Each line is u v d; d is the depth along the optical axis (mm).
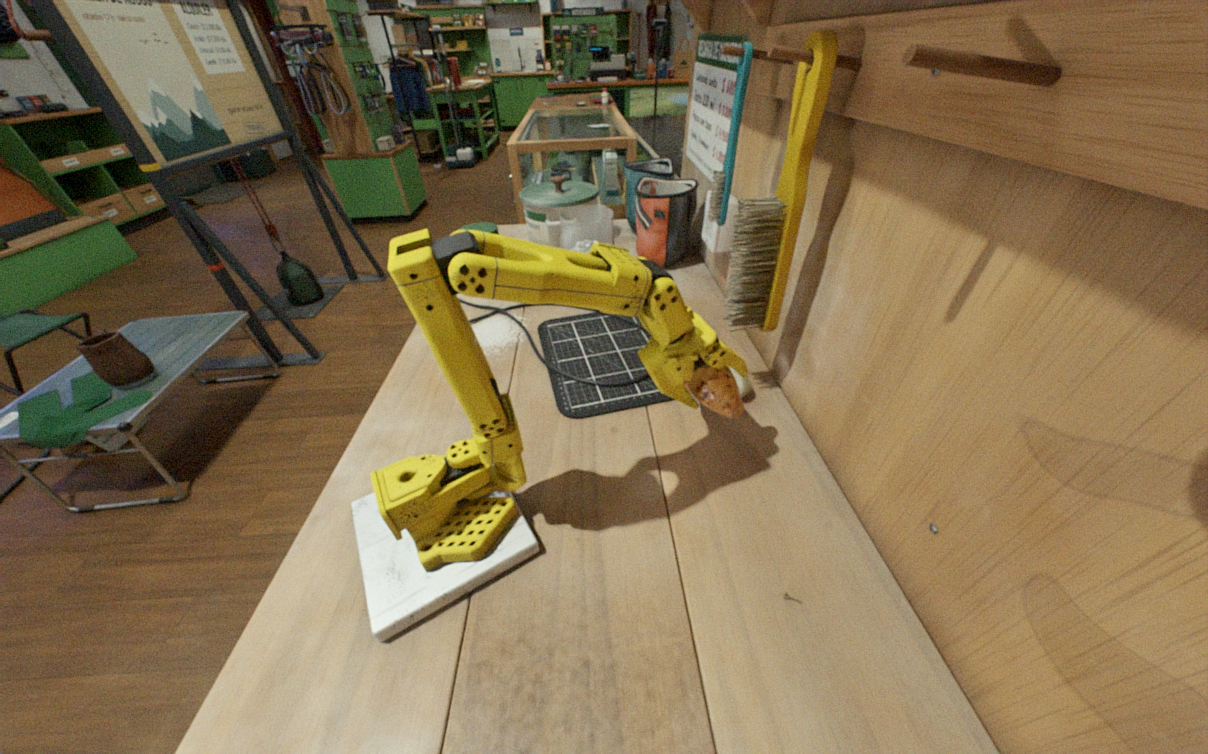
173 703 1014
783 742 265
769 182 533
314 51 2821
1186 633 173
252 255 3303
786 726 271
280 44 2820
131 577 1266
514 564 358
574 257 290
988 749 259
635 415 501
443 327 249
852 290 378
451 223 3761
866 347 363
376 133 3479
